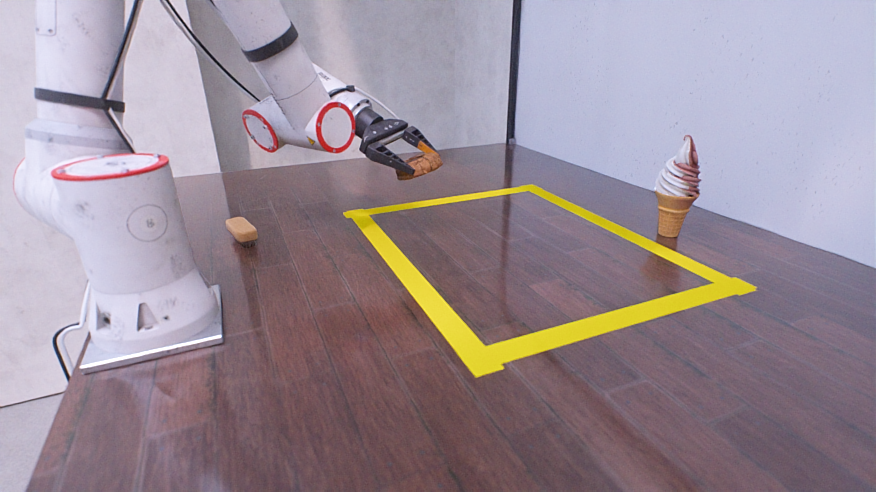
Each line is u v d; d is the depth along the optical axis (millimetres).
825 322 645
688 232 940
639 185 1226
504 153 1576
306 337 621
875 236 787
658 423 480
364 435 468
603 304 692
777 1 857
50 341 1642
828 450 447
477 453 447
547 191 1191
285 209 1080
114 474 428
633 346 598
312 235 938
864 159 784
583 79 1344
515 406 503
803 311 671
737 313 667
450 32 2117
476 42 1977
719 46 968
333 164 1456
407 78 2113
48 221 591
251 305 695
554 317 661
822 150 832
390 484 417
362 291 731
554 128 1505
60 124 587
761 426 475
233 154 1930
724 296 710
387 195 1170
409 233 944
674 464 434
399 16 2000
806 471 426
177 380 545
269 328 640
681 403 505
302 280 766
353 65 1996
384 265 814
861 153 786
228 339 618
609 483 416
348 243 901
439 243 898
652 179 1188
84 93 592
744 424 478
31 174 596
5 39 1309
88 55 585
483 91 1997
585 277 769
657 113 1138
